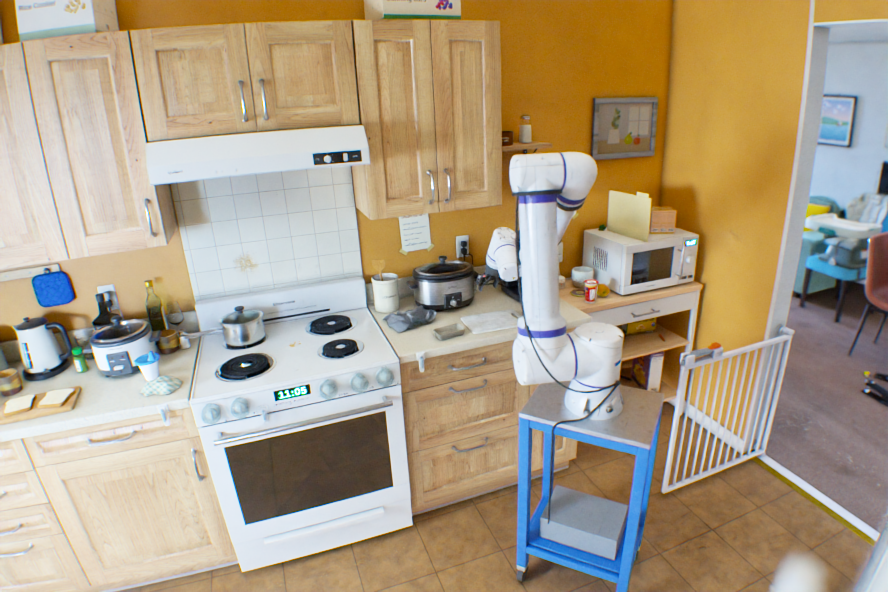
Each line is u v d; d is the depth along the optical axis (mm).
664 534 2234
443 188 2177
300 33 1797
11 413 1630
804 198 2246
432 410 2194
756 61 2253
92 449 1728
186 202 2129
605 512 1974
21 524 1703
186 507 1930
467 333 2180
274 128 1870
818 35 1982
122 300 2162
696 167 2723
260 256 2311
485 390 2267
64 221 1708
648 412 1741
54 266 2006
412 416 2166
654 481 2562
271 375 1909
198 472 1854
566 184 1575
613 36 2587
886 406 2990
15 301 1998
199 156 1708
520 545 1982
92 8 1557
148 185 1776
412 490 2293
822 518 2219
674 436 2314
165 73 1688
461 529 2333
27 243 1688
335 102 1924
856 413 2955
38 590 1806
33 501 1701
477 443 2340
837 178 5081
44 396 1730
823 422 2905
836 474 2481
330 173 2305
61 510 1750
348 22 1841
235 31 1720
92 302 2118
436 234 2591
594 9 2504
